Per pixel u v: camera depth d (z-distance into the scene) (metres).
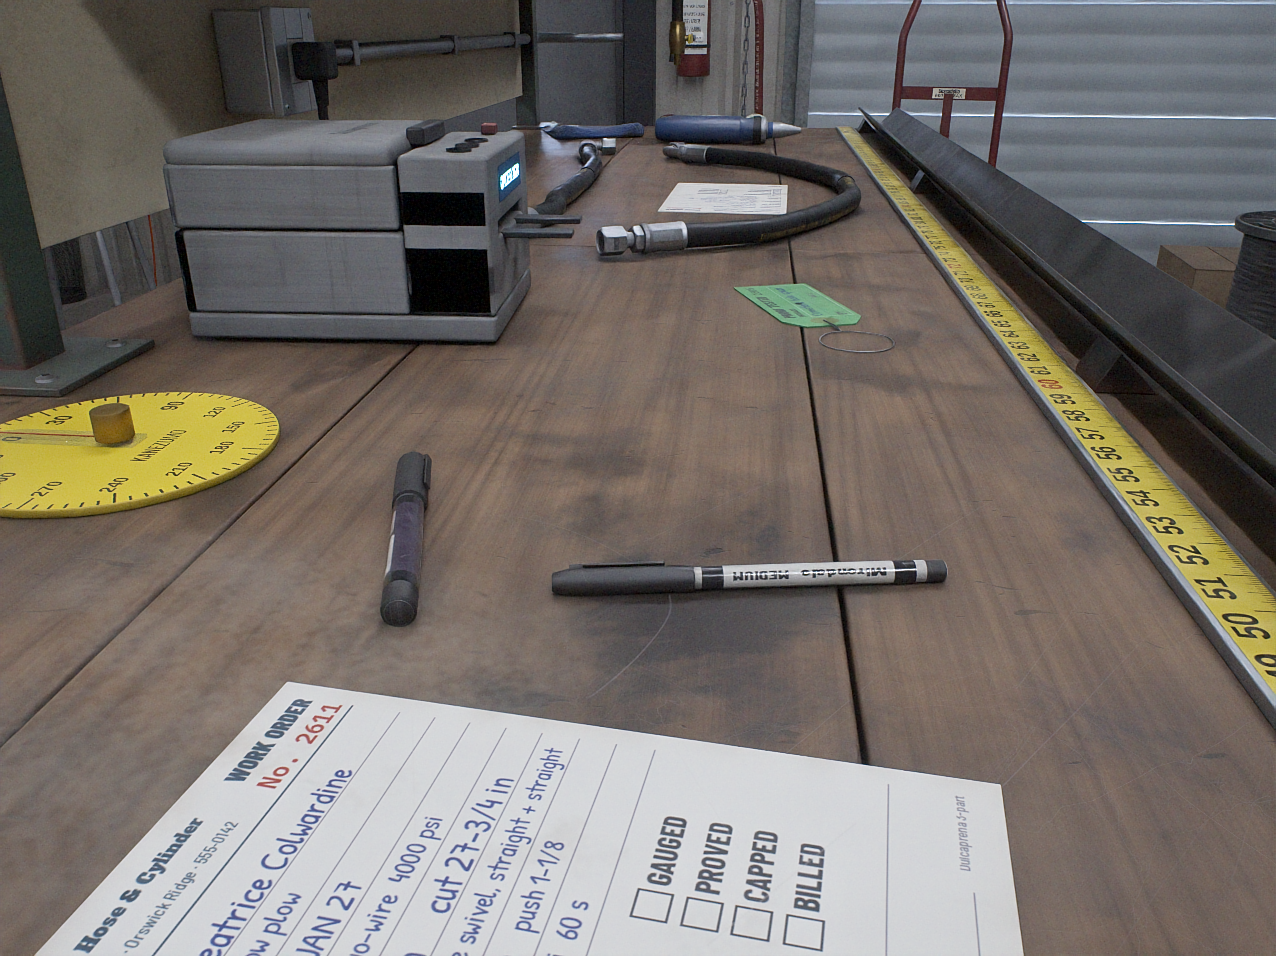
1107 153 3.869
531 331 0.698
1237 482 0.472
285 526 0.429
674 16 2.040
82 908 0.243
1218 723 0.310
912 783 0.283
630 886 0.250
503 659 0.340
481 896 0.247
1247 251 2.908
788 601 0.374
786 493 0.460
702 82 3.981
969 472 0.482
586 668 0.335
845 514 0.441
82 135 0.683
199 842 0.263
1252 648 0.336
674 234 0.912
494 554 0.407
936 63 3.817
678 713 0.314
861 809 0.274
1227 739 0.303
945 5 3.738
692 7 3.747
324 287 0.653
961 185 1.218
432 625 0.359
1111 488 0.451
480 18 1.657
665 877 0.252
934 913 0.242
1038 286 0.820
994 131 3.305
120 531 0.424
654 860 0.257
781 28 3.880
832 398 0.576
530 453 0.502
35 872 0.255
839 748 0.299
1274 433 0.484
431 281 0.648
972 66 3.808
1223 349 0.566
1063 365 0.611
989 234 1.019
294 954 0.231
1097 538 0.421
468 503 0.450
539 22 4.137
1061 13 3.706
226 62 0.851
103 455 0.487
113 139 0.717
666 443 0.514
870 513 0.441
